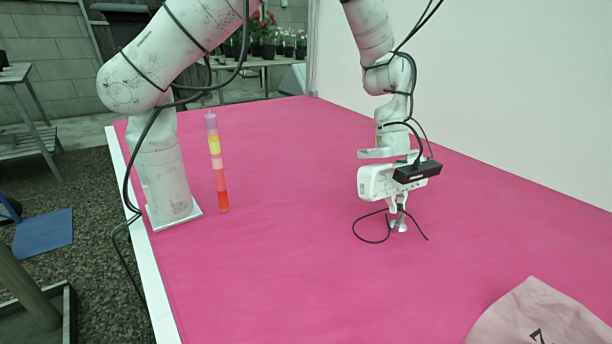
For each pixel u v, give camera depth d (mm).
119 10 1009
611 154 695
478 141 947
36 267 1397
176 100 1805
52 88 3019
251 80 5354
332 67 1429
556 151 783
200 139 1007
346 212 674
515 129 848
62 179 2053
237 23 416
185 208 611
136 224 607
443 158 964
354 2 453
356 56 1277
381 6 457
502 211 708
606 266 560
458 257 562
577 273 541
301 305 454
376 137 595
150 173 531
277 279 496
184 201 602
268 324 424
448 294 485
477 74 889
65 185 2028
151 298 455
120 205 1857
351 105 1397
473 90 913
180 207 598
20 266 939
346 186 776
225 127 1121
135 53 408
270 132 1097
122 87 427
